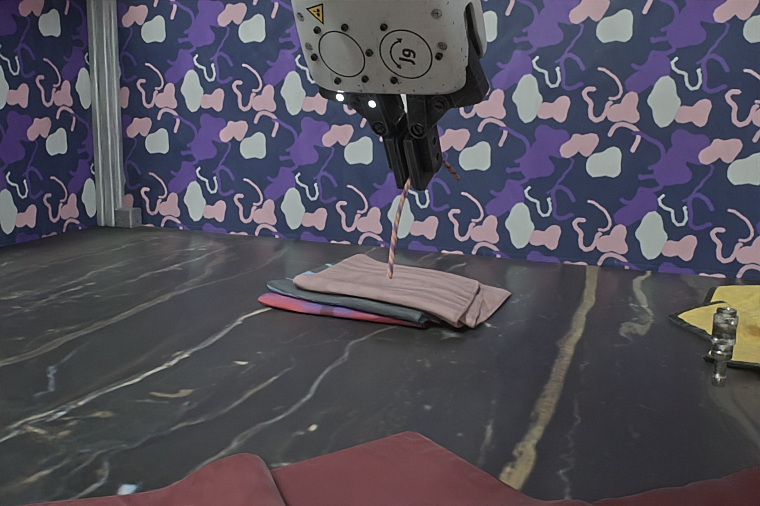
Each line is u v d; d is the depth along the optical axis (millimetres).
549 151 932
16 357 566
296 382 531
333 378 540
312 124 1027
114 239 1033
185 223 1121
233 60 1049
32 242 998
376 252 988
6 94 955
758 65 842
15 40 961
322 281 698
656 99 882
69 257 913
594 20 889
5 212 970
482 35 430
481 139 957
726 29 846
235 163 1076
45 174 1030
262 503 333
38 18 994
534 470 412
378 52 419
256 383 527
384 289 674
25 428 448
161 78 1090
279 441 439
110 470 400
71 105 1065
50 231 1048
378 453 423
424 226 1002
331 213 1042
